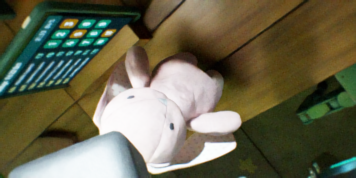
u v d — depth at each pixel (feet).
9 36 2.278
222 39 1.665
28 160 2.886
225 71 1.738
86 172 0.196
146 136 1.107
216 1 1.591
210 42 1.698
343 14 1.403
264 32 1.567
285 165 5.582
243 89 1.744
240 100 1.781
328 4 1.408
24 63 1.572
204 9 1.633
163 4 1.710
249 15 1.558
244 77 1.710
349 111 4.746
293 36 1.522
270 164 5.715
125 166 0.197
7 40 2.304
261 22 1.551
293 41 1.532
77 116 2.374
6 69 1.544
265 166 5.757
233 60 1.692
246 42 1.629
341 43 1.456
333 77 4.621
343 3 1.385
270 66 1.628
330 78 4.643
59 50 1.627
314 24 1.464
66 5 1.332
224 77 1.757
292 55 1.562
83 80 2.012
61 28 1.446
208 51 1.726
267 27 1.557
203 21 1.663
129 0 1.780
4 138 2.878
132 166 0.200
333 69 1.518
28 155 2.850
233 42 1.649
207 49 1.723
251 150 5.724
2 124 2.794
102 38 1.746
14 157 2.956
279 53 1.582
